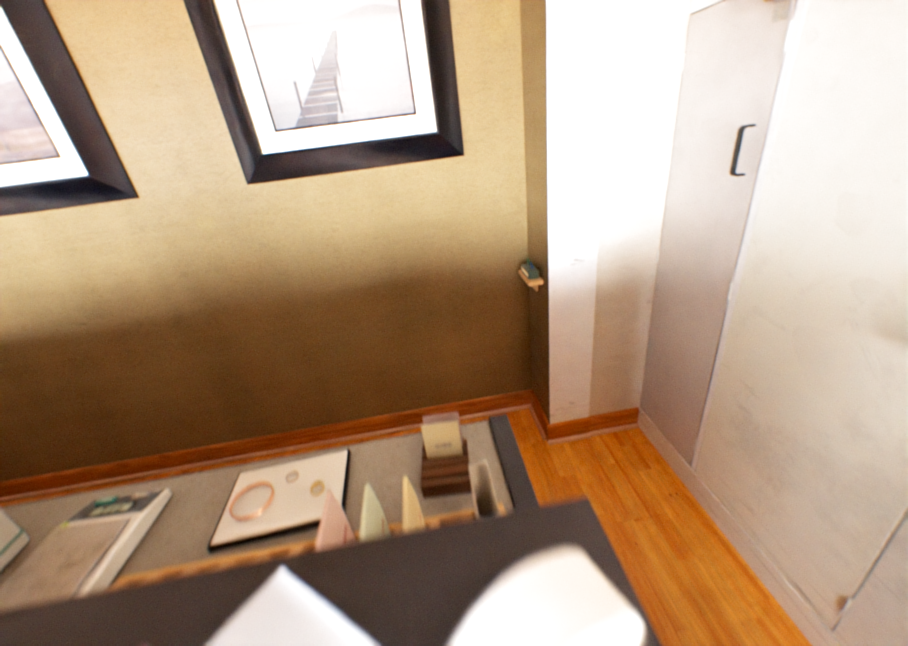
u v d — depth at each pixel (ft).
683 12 3.622
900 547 2.555
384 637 0.833
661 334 4.900
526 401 6.512
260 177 4.501
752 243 3.329
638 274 4.797
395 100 4.291
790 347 3.126
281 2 3.799
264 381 5.760
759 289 3.333
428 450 2.043
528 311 5.809
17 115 3.925
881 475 2.601
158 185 4.449
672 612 3.696
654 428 5.409
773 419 3.402
